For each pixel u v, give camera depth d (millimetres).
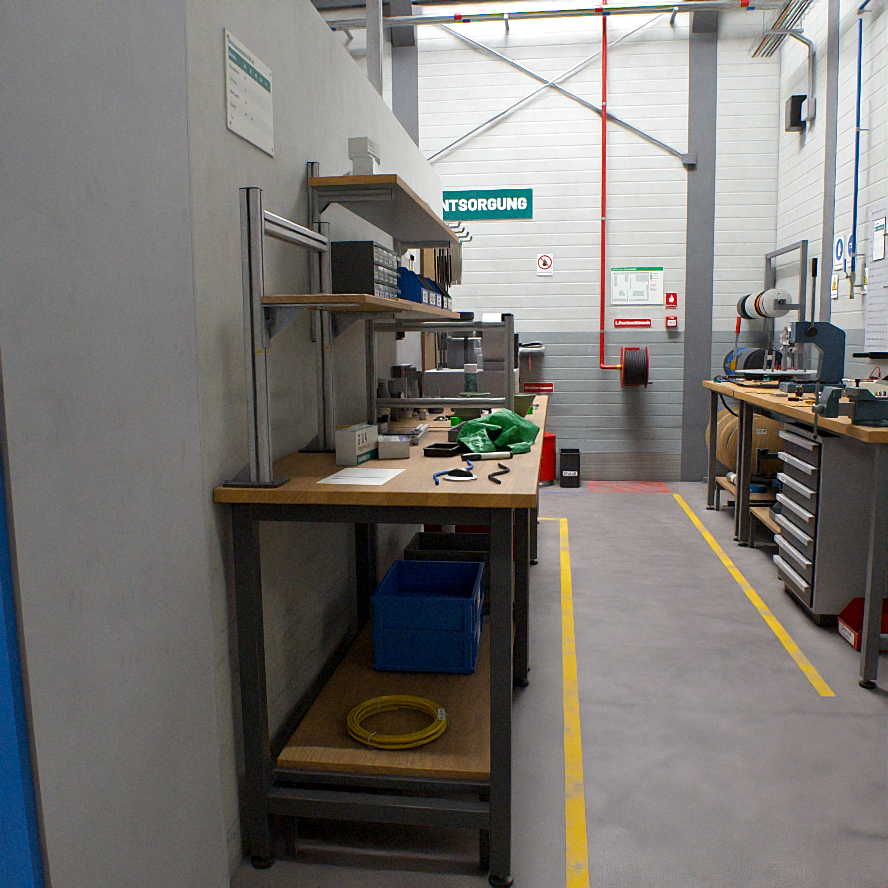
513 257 6734
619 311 6682
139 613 1153
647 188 6524
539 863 1862
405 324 2724
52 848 940
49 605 942
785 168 6172
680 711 2624
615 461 6846
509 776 1740
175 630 1266
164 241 1219
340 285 2338
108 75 1051
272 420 2083
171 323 1246
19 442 886
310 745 1947
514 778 2235
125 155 1100
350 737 1986
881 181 4319
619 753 2363
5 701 887
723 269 6531
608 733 2486
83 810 1007
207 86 1660
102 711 1055
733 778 2212
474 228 6744
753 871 1813
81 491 1008
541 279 6729
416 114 6678
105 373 1061
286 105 2156
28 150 891
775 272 6481
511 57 6524
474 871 1837
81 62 988
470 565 2702
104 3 1035
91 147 1017
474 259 6779
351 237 2872
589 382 6789
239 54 1817
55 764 950
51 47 926
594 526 5226
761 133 6355
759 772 2239
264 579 2032
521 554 2772
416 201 2552
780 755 2328
